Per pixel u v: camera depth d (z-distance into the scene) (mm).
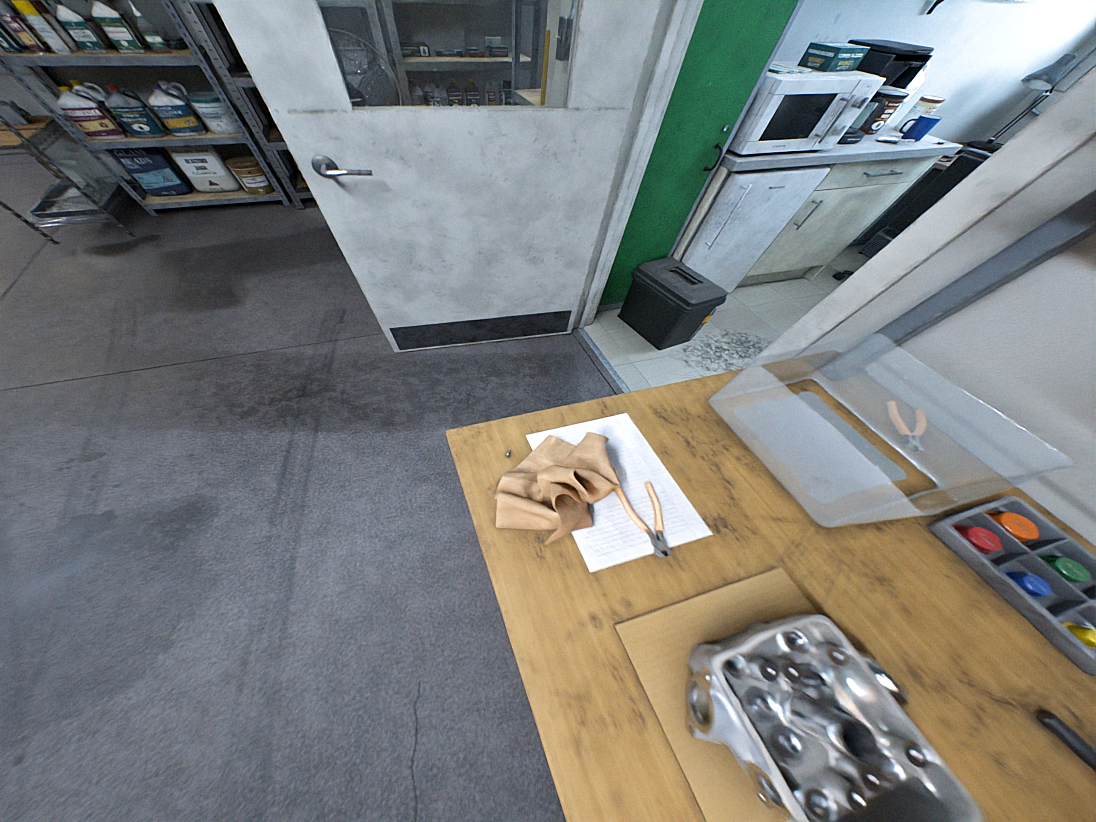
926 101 1572
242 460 1396
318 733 923
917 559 449
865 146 1520
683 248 1747
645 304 1793
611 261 1574
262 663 1008
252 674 992
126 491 1302
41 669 982
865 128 1614
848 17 1399
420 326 1640
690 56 1032
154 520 1241
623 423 563
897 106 1537
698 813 308
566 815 305
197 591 1112
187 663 1002
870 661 326
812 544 456
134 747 895
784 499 493
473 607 1113
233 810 836
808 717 290
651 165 1310
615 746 332
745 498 492
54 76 2086
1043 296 452
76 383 1601
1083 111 381
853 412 595
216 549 1190
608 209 1321
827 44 1235
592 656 374
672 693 354
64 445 1407
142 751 891
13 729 906
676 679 361
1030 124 414
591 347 1877
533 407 1614
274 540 1215
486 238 1280
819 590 422
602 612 400
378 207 1103
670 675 363
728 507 483
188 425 1486
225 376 1659
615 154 1096
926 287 552
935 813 271
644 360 1833
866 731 267
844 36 1457
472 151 1010
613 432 552
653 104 1025
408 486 1355
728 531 462
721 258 1855
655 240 1659
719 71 1088
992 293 491
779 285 2313
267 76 790
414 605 1111
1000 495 510
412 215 1148
